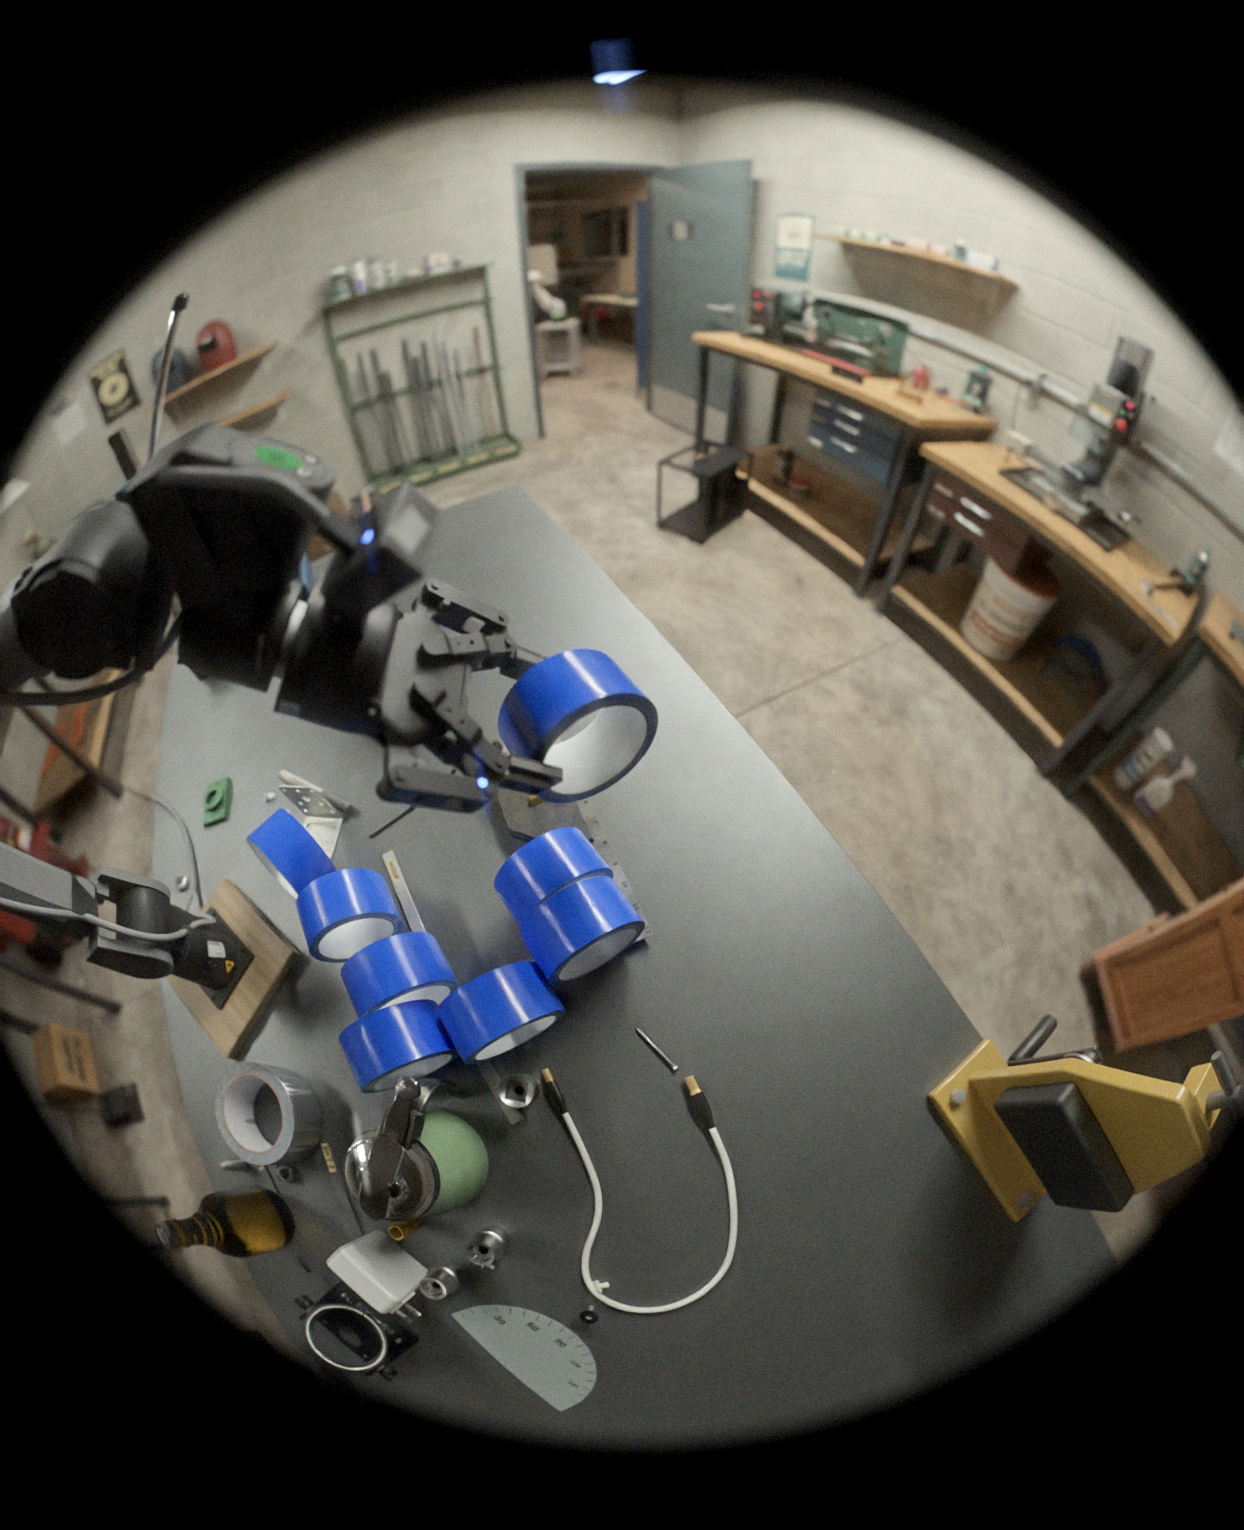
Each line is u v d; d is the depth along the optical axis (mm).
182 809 534
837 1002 427
